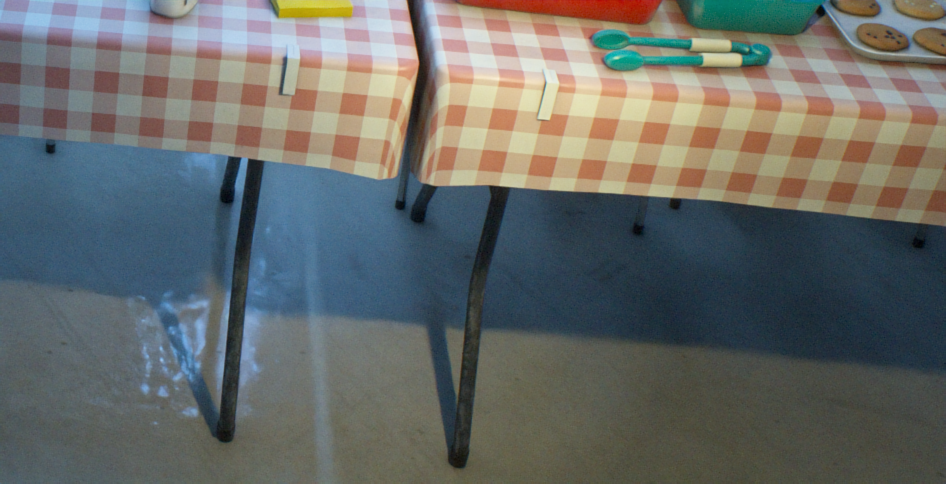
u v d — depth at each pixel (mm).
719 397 2526
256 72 1939
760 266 2826
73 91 1977
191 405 2446
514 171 1981
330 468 2348
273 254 2780
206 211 2878
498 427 2441
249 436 2395
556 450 2405
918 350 2651
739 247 2871
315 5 2004
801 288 2778
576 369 2565
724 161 1947
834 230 2932
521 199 2963
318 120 1970
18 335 2563
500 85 1913
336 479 2329
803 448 2437
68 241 2781
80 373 2494
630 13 2022
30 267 2713
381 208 2915
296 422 2426
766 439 2450
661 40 1971
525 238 2860
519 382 2531
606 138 1942
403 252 2805
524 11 2046
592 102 1915
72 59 1951
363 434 2412
